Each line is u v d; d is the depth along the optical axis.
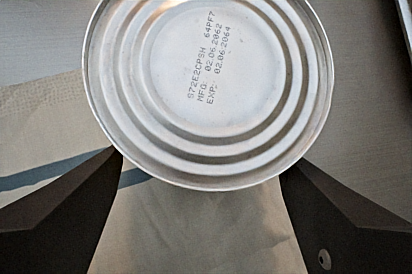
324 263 0.088
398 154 0.210
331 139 0.202
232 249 0.179
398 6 0.207
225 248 0.178
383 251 0.065
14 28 0.178
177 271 0.171
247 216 0.183
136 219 0.170
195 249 0.174
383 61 0.220
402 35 0.226
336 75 0.211
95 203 0.100
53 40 0.181
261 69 0.092
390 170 0.207
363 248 0.072
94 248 0.102
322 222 0.090
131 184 0.174
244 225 0.182
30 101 0.172
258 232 0.182
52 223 0.076
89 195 0.095
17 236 0.064
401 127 0.213
